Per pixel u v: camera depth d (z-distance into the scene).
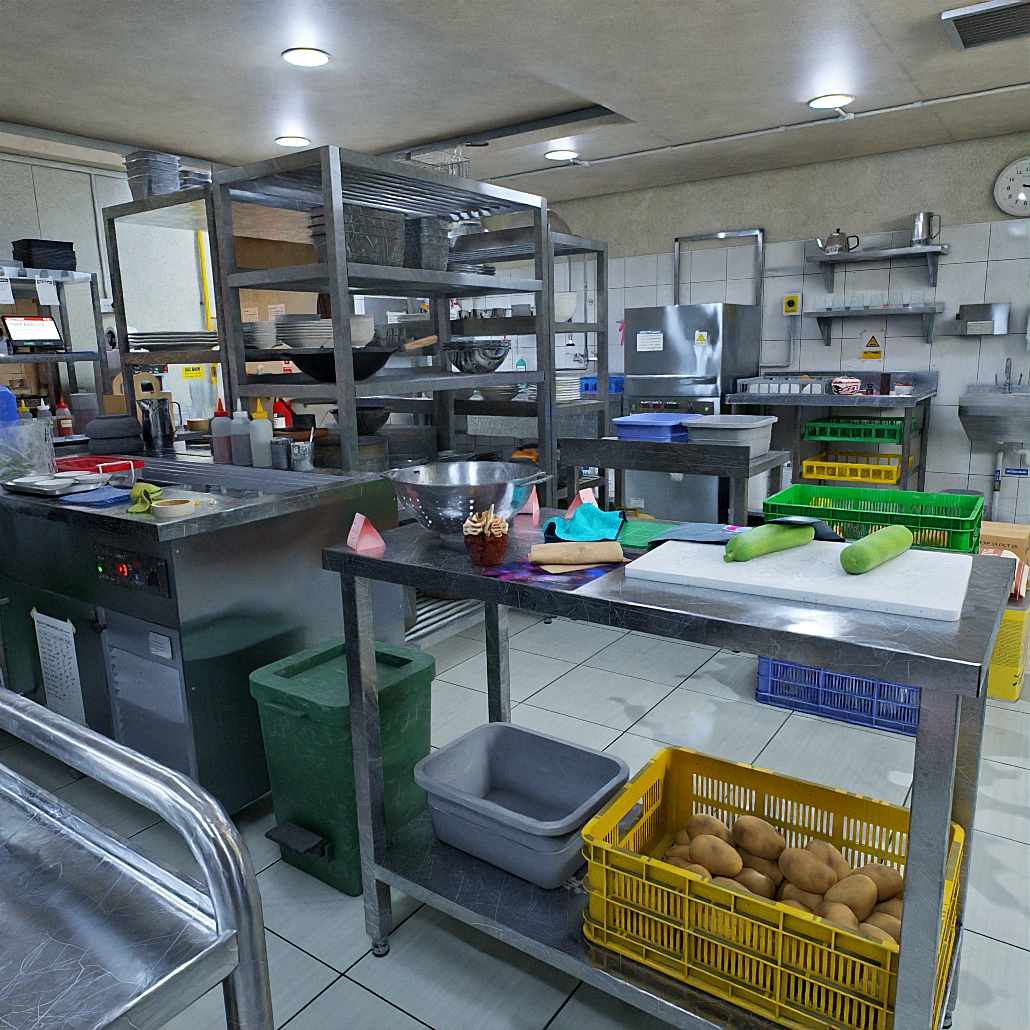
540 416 3.356
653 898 1.262
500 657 1.851
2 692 0.580
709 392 4.759
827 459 4.985
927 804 0.939
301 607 2.060
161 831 2.067
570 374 6.108
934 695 0.913
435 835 1.637
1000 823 2.003
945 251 4.478
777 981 1.155
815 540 1.351
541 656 3.166
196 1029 1.455
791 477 4.724
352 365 2.436
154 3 2.776
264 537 1.945
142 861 0.497
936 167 4.521
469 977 1.558
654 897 1.261
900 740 2.428
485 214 3.357
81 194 4.453
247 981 0.439
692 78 3.254
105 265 4.597
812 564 1.207
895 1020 1.009
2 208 4.140
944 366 4.672
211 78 3.540
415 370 3.469
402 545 1.458
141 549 1.818
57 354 4.023
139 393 4.033
